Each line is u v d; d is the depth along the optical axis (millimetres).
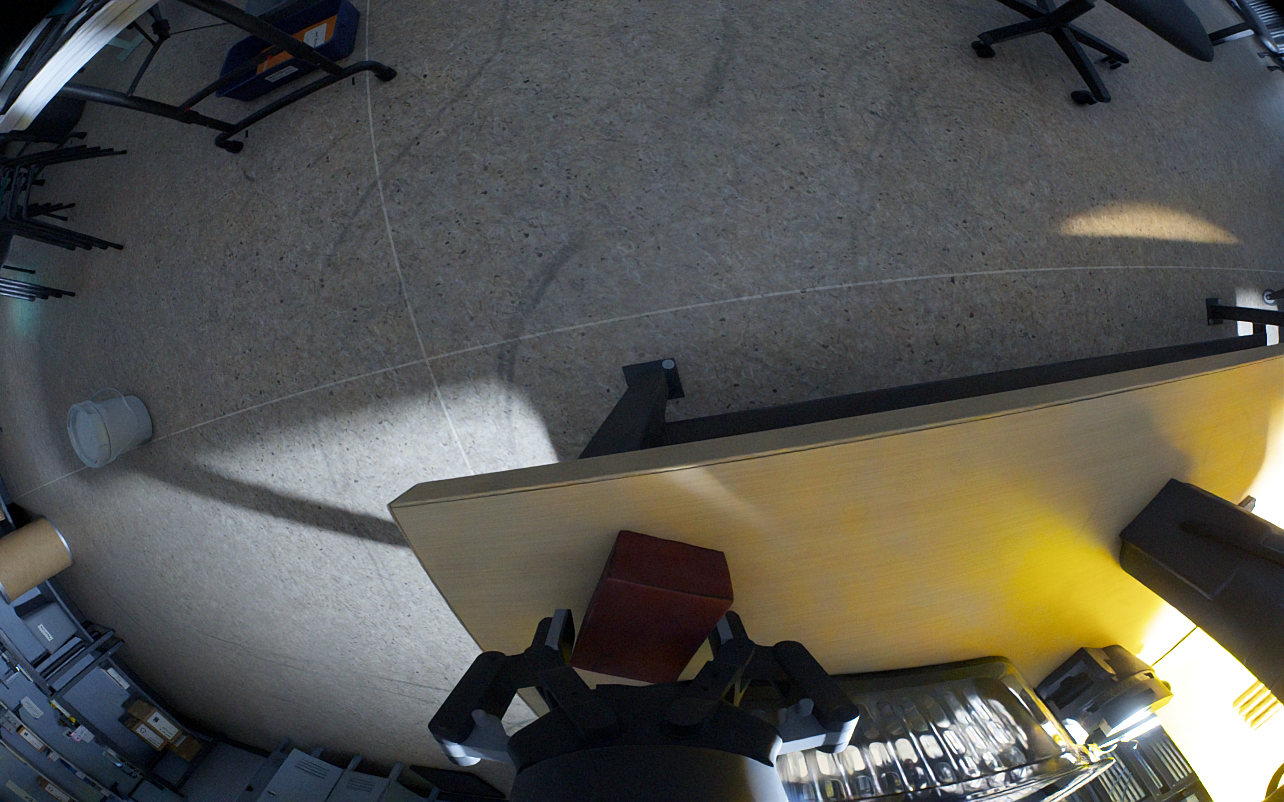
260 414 1027
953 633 256
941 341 918
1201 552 162
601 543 236
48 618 1181
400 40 673
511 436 1022
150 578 1330
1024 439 210
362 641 1299
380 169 816
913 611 248
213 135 738
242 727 1831
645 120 780
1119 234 787
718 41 694
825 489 222
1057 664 274
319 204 842
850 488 221
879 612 248
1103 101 573
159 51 508
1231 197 660
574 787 81
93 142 649
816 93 737
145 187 776
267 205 835
